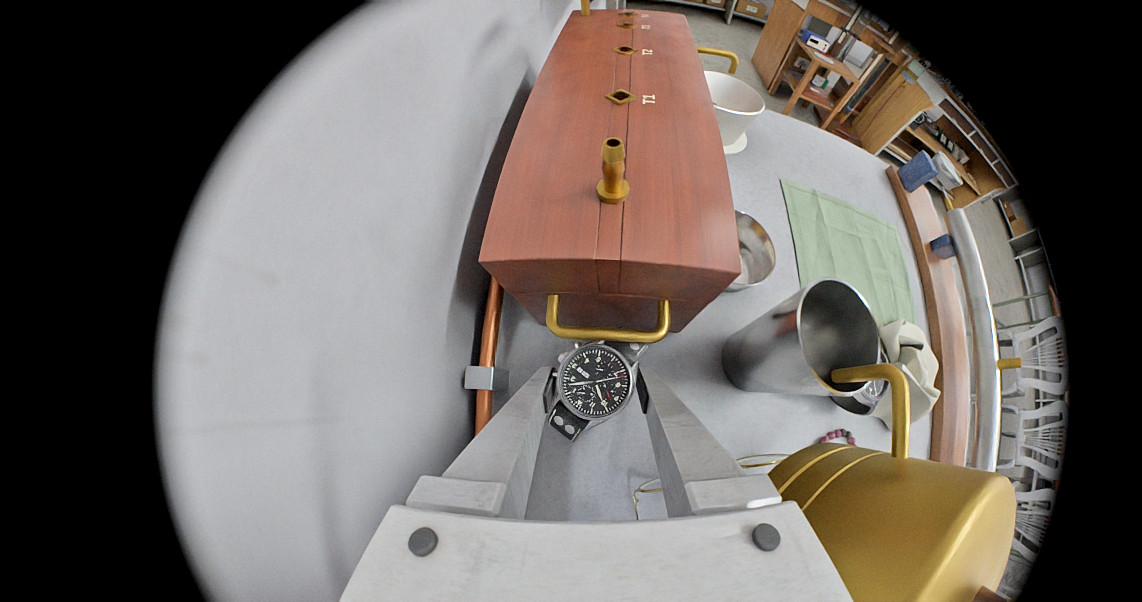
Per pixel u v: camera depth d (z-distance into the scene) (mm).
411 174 93
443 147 108
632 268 96
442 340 152
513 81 152
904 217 194
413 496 56
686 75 95
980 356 132
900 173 177
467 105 112
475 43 86
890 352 164
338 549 68
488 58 106
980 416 132
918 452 184
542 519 185
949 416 169
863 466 65
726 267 90
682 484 73
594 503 185
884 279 190
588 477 186
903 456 59
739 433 186
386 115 62
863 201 195
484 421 163
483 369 159
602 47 97
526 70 164
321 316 66
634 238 90
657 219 90
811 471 81
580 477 186
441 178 116
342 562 69
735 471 75
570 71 95
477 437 87
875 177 197
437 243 130
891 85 528
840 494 62
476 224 169
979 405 134
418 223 110
